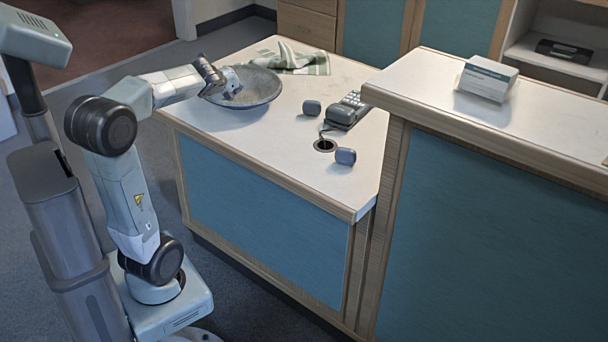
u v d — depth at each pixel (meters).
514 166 0.936
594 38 2.648
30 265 1.944
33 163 0.908
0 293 1.834
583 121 0.853
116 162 0.914
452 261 1.151
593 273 0.935
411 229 1.187
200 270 1.942
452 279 1.180
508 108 0.884
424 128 1.026
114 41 3.692
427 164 1.062
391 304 1.377
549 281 1.007
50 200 0.838
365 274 1.394
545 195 0.921
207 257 1.997
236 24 4.013
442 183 1.061
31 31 0.846
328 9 3.095
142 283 1.149
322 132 1.415
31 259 1.969
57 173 0.886
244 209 1.636
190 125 1.432
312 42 3.307
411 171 1.100
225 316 1.774
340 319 1.591
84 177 2.392
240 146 1.351
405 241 1.220
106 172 0.922
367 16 2.937
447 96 0.915
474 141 0.847
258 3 4.102
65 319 1.007
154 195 2.296
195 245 2.048
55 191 0.846
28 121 0.971
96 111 0.859
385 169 1.142
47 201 0.835
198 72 1.104
